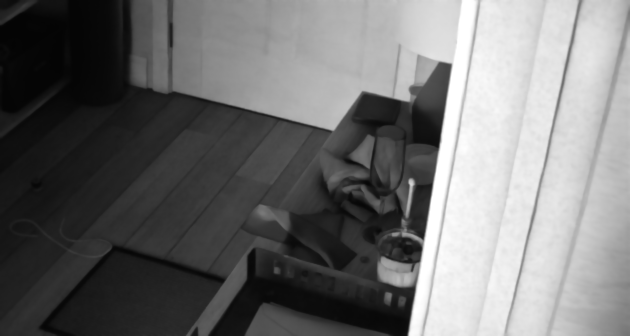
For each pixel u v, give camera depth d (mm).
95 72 3696
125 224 3160
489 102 926
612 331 943
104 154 3497
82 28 3604
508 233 973
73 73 3745
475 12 896
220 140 3633
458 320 1062
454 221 1003
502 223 970
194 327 1570
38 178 3340
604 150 858
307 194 1910
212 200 3313
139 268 2970
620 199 874
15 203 3209
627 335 939
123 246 3064
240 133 3684
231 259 3050
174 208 3254
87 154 3489
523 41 885
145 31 3807
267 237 1783
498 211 980
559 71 874
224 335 1554
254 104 3797
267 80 3724
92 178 3365
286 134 3702
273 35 3622
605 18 847
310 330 1554
